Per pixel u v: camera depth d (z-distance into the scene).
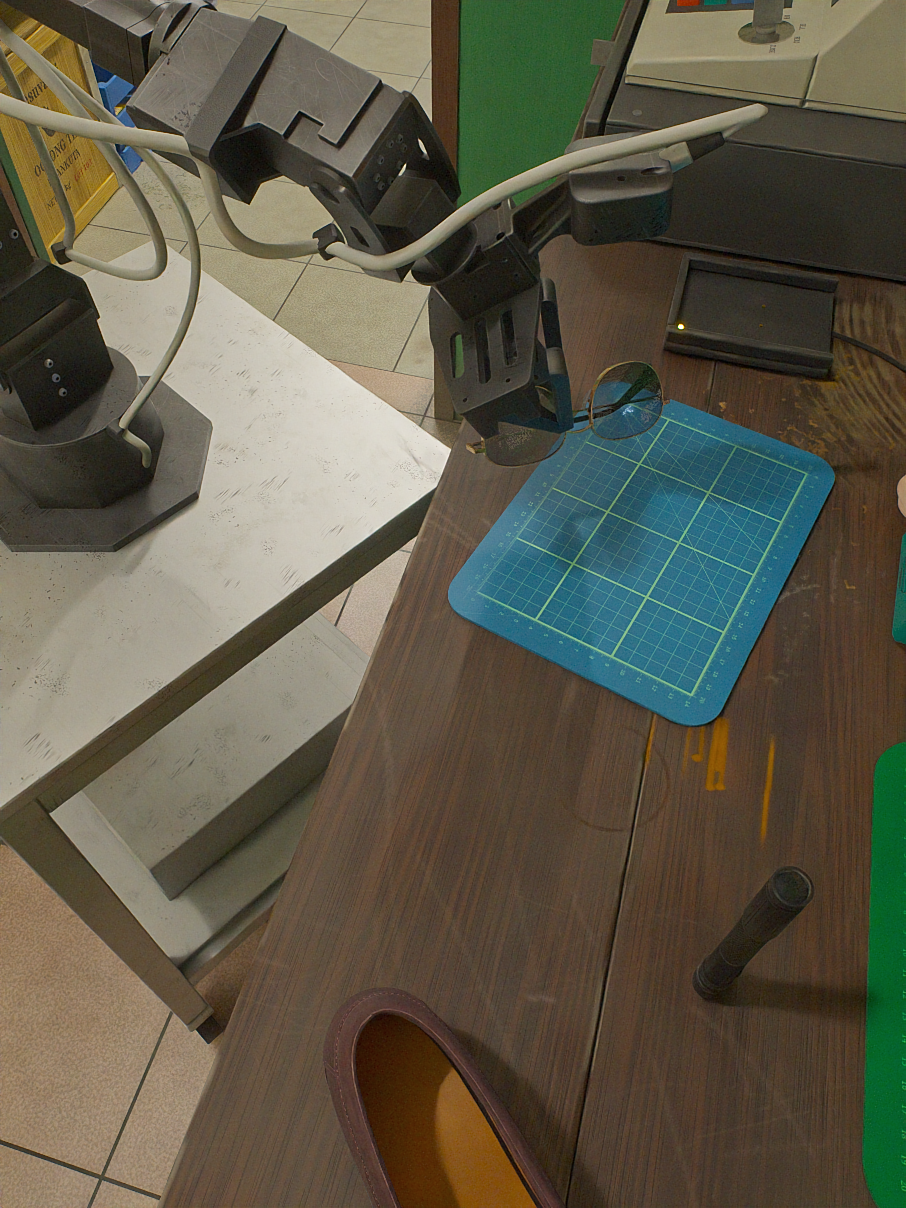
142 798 1.086
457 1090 0.397
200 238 2.251
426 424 1.892
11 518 0.790
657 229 0.448
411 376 1.973
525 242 0.469
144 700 0.701
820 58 0.701
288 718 1.146
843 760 0.522
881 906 0.472
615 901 0.477
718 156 0.722
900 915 0.470
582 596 0.582
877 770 0.515
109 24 0.430
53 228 2.167
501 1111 0.346
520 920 0.471
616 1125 0.419
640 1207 0.402
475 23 1.297
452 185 0.468
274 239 2.249
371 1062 0.402
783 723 0.535
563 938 0.466
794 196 0.730
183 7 0.425
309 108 0.413
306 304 2.109
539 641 0.563
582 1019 0.445
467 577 0.590
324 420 0.871
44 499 0.787
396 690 0.547
